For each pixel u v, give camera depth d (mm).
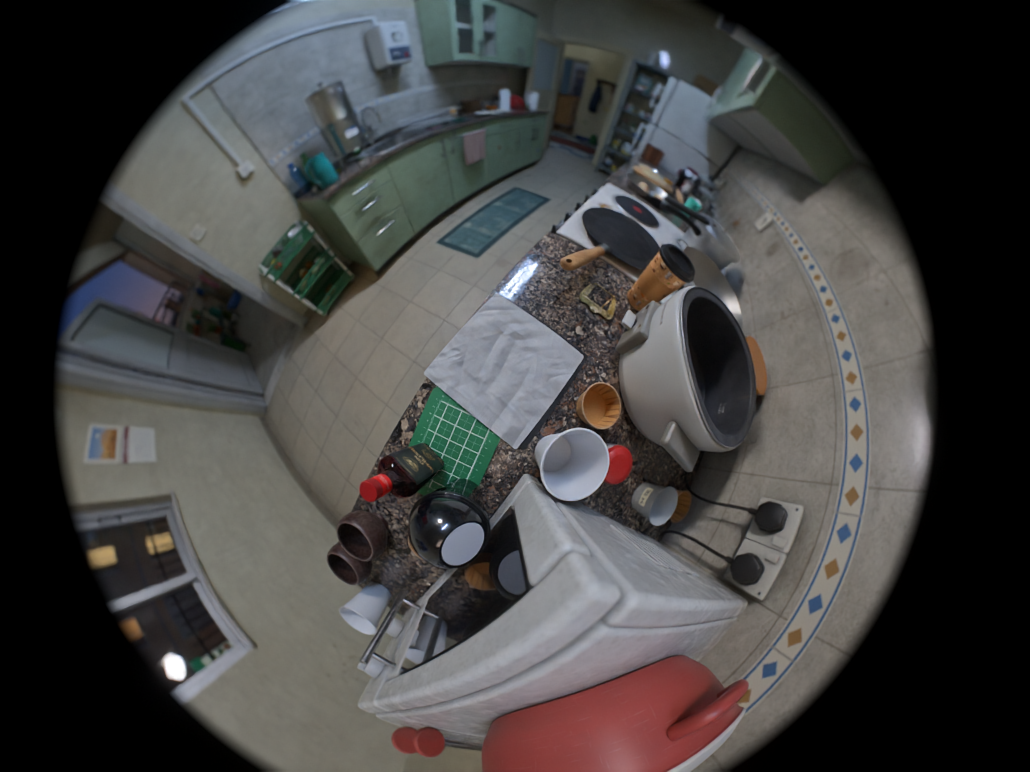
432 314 1297
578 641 51
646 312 246
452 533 161
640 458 320
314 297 1256
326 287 1263
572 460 304
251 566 271
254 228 396
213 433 517
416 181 874
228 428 689
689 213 252
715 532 178
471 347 345
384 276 1355
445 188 1119
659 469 316
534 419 329
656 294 283
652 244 375
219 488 374
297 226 635
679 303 179
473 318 352
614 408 307
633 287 333
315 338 1292
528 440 325
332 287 1149
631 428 328
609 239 372
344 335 1288
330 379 1242
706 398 271
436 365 341
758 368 182
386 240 1106
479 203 1480
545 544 117
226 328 1213
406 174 767
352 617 182
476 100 563
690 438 187
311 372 1252
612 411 311
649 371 231
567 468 301
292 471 1091
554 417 332
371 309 1313
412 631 148
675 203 250
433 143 664
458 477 316
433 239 1403
